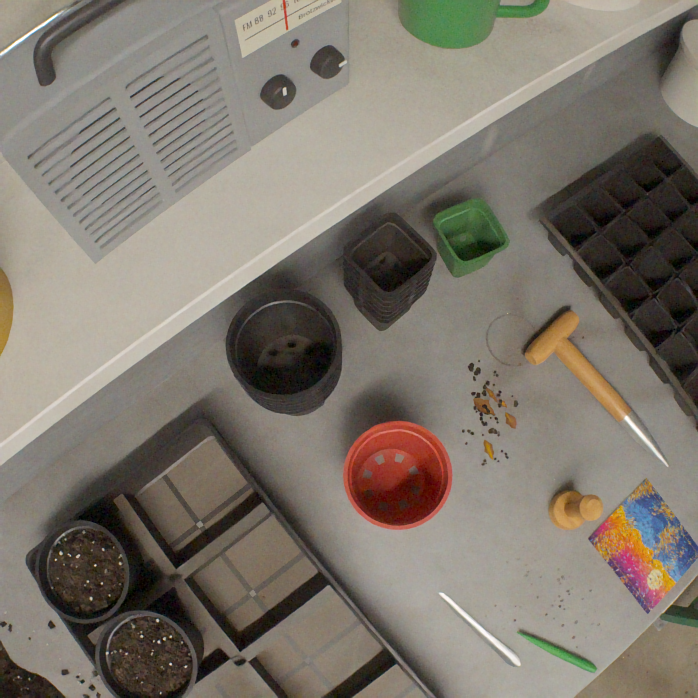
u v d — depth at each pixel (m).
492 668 0.725
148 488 0.805
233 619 0.750
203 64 0.301
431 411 0.834
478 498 0.796
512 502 0.793
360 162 0.389
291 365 0.772
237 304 0.806
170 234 0.376
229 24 0.287
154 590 0.720
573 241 0.908
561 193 0.936
